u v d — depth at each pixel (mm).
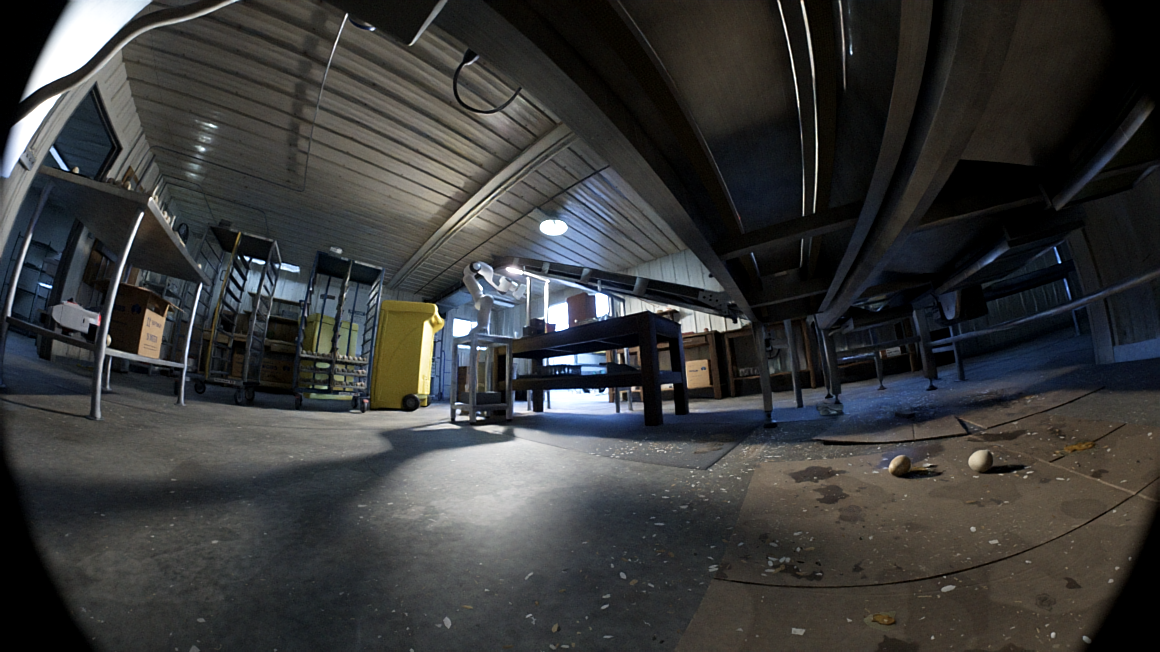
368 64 1301
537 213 3394
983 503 135
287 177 2034
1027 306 1108
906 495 274
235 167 1575
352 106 1583
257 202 2191
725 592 229
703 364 3577
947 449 338
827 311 1154
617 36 247
